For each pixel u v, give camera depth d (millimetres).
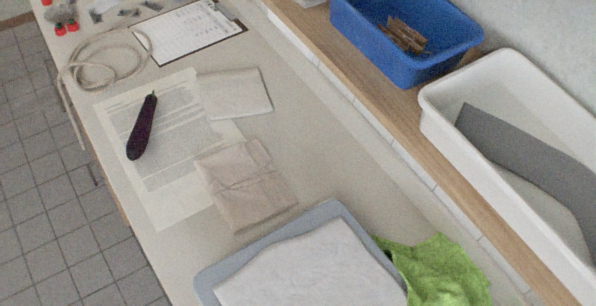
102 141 1074
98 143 1069
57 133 2103
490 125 623
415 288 854
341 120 1184
